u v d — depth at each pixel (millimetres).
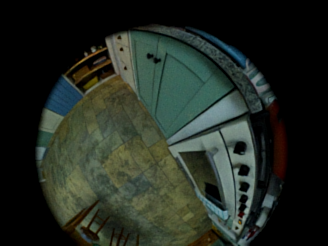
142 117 881
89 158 724
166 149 928
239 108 107
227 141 164
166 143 930
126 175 826
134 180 842
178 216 939
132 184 835
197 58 90
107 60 391
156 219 871
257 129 97
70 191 576
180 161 701
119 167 813
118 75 718
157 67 221
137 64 301
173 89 278
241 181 155
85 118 704
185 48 79
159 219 880
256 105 51
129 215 798
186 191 969
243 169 124
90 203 673
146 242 803
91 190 702
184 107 306
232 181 196
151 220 856
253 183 105
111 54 302
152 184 882
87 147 720
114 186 787
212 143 225
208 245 682
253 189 105
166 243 879
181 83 217
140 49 163
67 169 597
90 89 604
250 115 85
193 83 178
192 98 226
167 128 649
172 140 718
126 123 841
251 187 113
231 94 104
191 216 987
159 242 852
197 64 107
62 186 517
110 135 798
